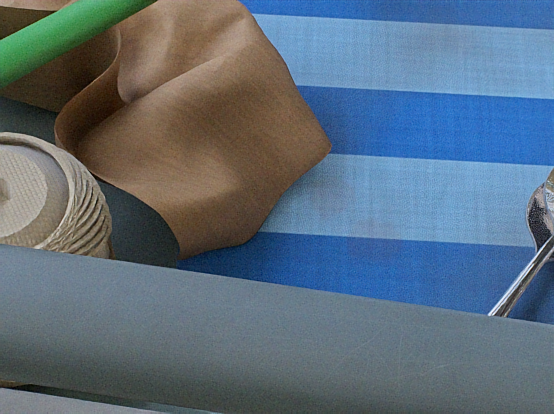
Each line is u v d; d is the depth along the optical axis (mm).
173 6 597
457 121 646
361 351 338
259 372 340
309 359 339
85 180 527
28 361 347
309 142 604
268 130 598
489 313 566
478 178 625
